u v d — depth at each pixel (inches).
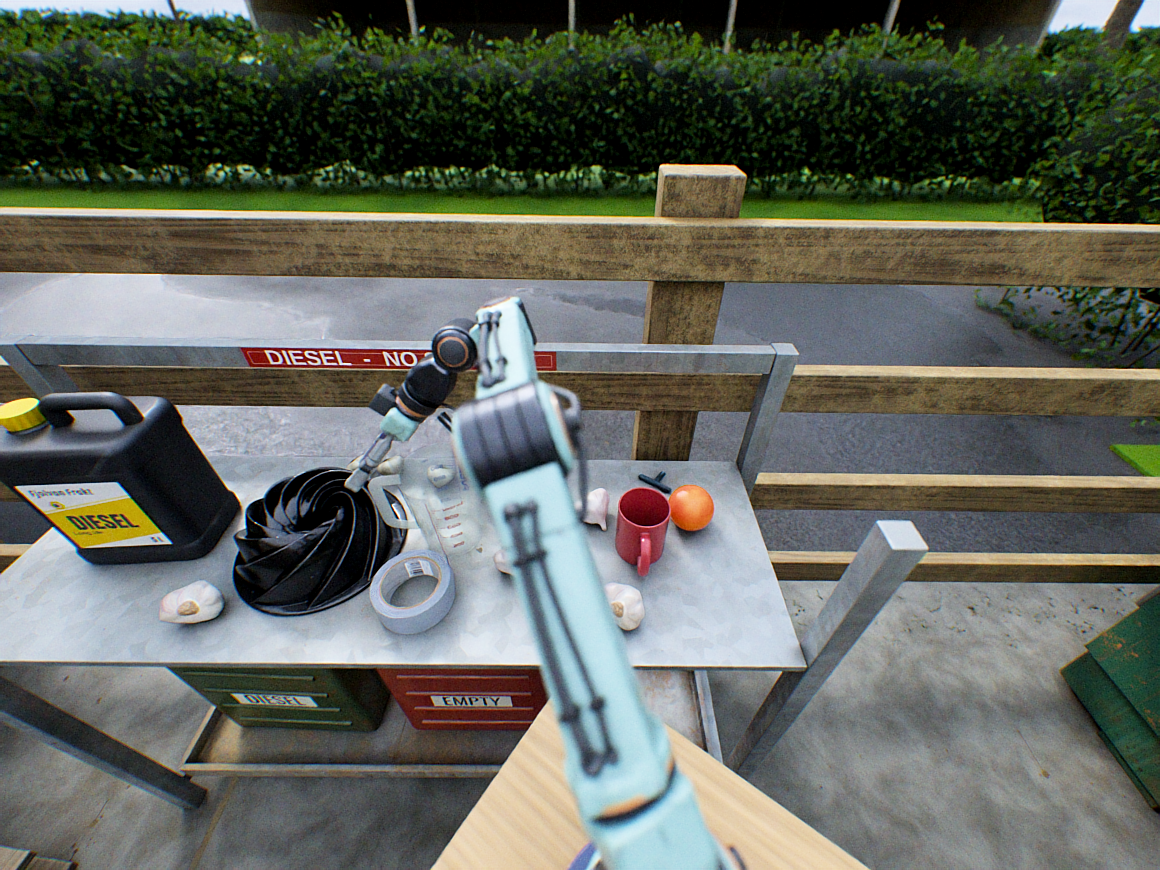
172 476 27.05
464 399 36.00
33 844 41.25
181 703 50.08
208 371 34.40
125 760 36.32
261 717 42.43
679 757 22.76
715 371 30.24
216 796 44.02
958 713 50.39
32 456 23.32
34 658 24.59
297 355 29.48
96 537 27.34
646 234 28.19
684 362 29.81
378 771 40.96
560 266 29.43
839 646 23.11
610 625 10.42
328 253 28.92
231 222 27.76
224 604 27.07
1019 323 120.13
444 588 26.09
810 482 42.12
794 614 58.87
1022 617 58.99
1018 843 42.23
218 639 25.50
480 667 24.88
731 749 47.53
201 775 41.74
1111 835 42.75
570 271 29.63
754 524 32.11
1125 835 42.77
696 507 29.73
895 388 35.32
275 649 25.13
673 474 35.71
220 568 28.89
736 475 35.72
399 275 29.80
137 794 44.05
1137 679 44.24
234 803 43.64
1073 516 71.84
